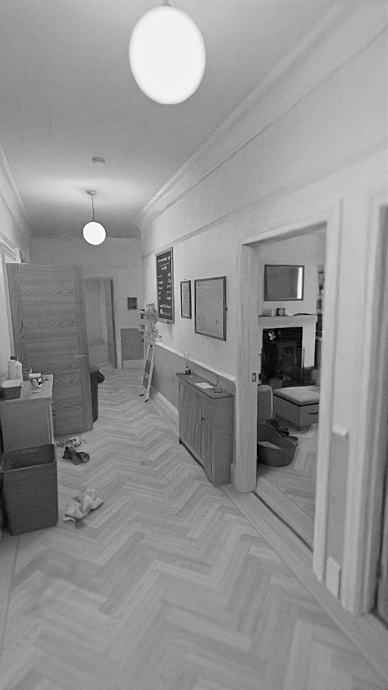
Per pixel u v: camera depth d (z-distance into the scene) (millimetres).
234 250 2844
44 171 3497
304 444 3962
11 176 3589
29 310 3899
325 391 1923
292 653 1661
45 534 2513
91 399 4404
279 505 2824
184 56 1170
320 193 1889
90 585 2065
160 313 5042
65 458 3689
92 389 4626
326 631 1767
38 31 1652
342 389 1837
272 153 2270
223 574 2135
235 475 3106
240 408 2913
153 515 2715
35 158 3166
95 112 2386
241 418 2907
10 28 1631
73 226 6261
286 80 1977
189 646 1700
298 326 6757
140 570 2173
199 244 3529
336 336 1851
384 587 1830
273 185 2284
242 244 2685
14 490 2442
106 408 5314
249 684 1531
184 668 1600
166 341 4896
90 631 1782
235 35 1692
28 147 2931
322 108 1832
